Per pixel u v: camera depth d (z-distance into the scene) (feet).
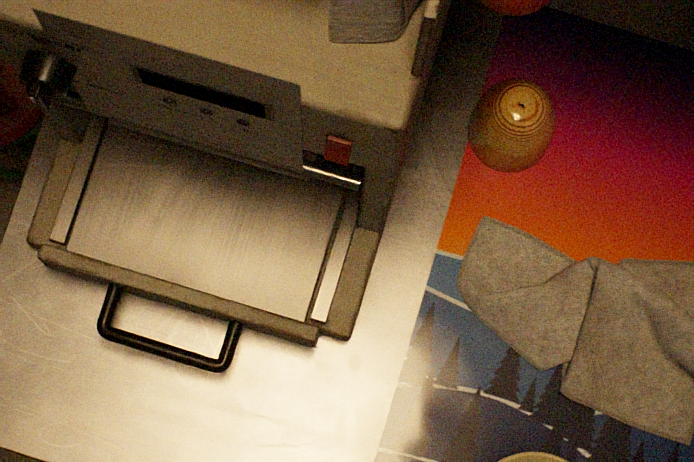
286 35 2.428
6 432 3.424
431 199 3.553
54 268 3.371
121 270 3.274
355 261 3.420
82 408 3.439
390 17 2.429
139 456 3.419
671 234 3.542
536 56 3.627
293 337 3.273
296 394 3.454
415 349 3.476
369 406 3.451
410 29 2.433
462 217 3.542
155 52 2.351
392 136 2.439
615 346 3.413
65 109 3.184
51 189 3.443
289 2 2.440
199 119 2.704
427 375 3.465
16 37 2.528
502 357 3.476
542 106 3.350
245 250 3.374
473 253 3.517
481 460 3.426
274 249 3.376
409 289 3.508
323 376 3.464
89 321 3.481
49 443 3.421
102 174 3.405
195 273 3.362
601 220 3.546
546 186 3.561
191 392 3.451
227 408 3.445
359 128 2.451
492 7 2.098
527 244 3.522
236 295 3.353
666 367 3.462
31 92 2.523
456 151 3.578
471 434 3.438
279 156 2.803
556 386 3.464
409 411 3.447
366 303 3.500
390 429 3.438
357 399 3.454
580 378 3.403
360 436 3.437
